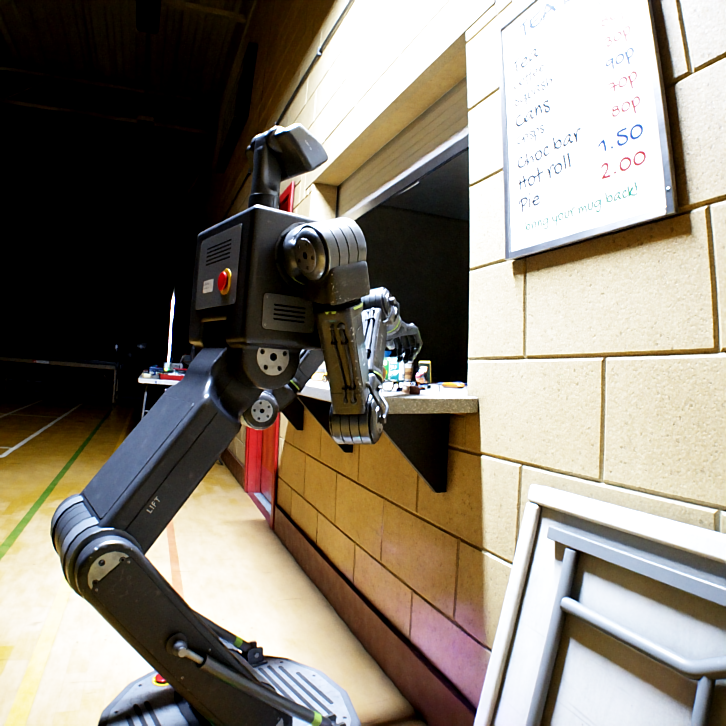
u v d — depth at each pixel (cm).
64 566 67.1
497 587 105.6
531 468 102.2
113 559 66.4
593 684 68.6
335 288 82.6
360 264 85.8
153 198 2065.3
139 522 73.1
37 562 199.5
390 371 221.7
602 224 89.5
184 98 1208.2
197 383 89.5
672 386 74.3
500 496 109.8
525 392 107.1
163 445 78.1
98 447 483.7
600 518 77.8
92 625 155.5
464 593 116.3
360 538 176.1
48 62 1071.1
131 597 67.1
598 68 92.9
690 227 74.0
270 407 118.7
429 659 125.6
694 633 58.7
